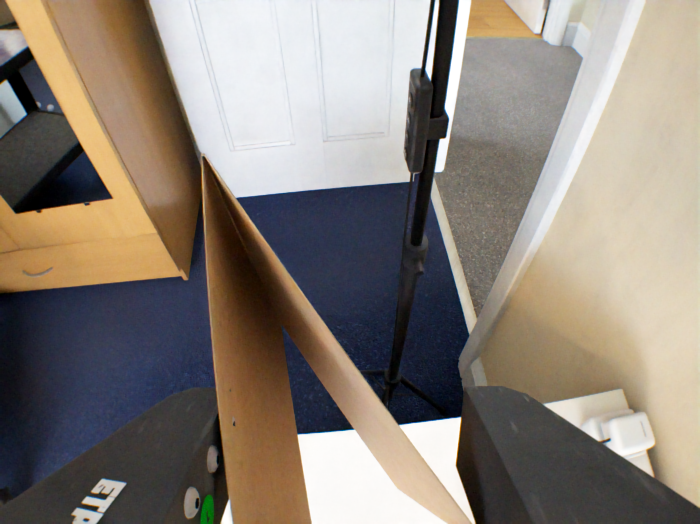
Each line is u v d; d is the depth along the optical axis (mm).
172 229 1381
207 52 1203
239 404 115
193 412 96
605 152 501
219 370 101
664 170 395
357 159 1602
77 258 1316
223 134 1456
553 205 639
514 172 1737
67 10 762
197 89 1300
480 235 1552
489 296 977
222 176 1613
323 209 1660
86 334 1389
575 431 84
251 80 1309
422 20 1168
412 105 367
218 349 104
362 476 438
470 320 1353
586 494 65
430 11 298
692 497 358
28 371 1311
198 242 1597
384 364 1288
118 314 1431
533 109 1997
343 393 168
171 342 1362
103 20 926
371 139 1528
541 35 2486
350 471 442
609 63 436
